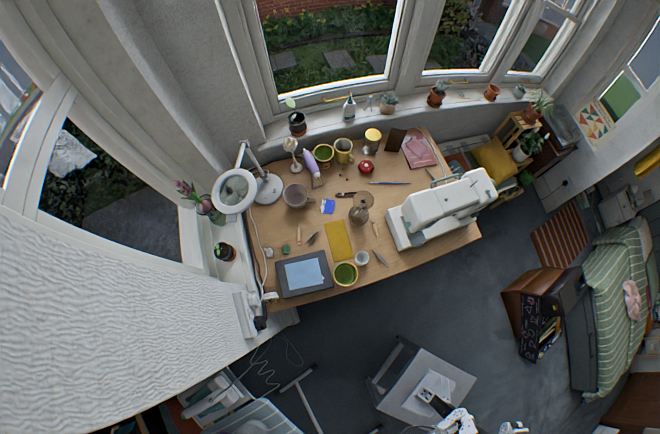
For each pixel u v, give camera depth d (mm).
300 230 970
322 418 1227
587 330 1009
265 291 880
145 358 219
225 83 654
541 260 1581
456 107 1094
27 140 136
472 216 833
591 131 1037
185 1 355
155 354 244
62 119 221
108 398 119
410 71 960
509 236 1685
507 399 1159
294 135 1005
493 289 1534
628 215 1222
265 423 556
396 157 1093
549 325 1155
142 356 215
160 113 489
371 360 1393
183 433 777
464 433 397
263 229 972
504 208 1778
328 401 1281
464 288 1552
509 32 782
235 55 611
